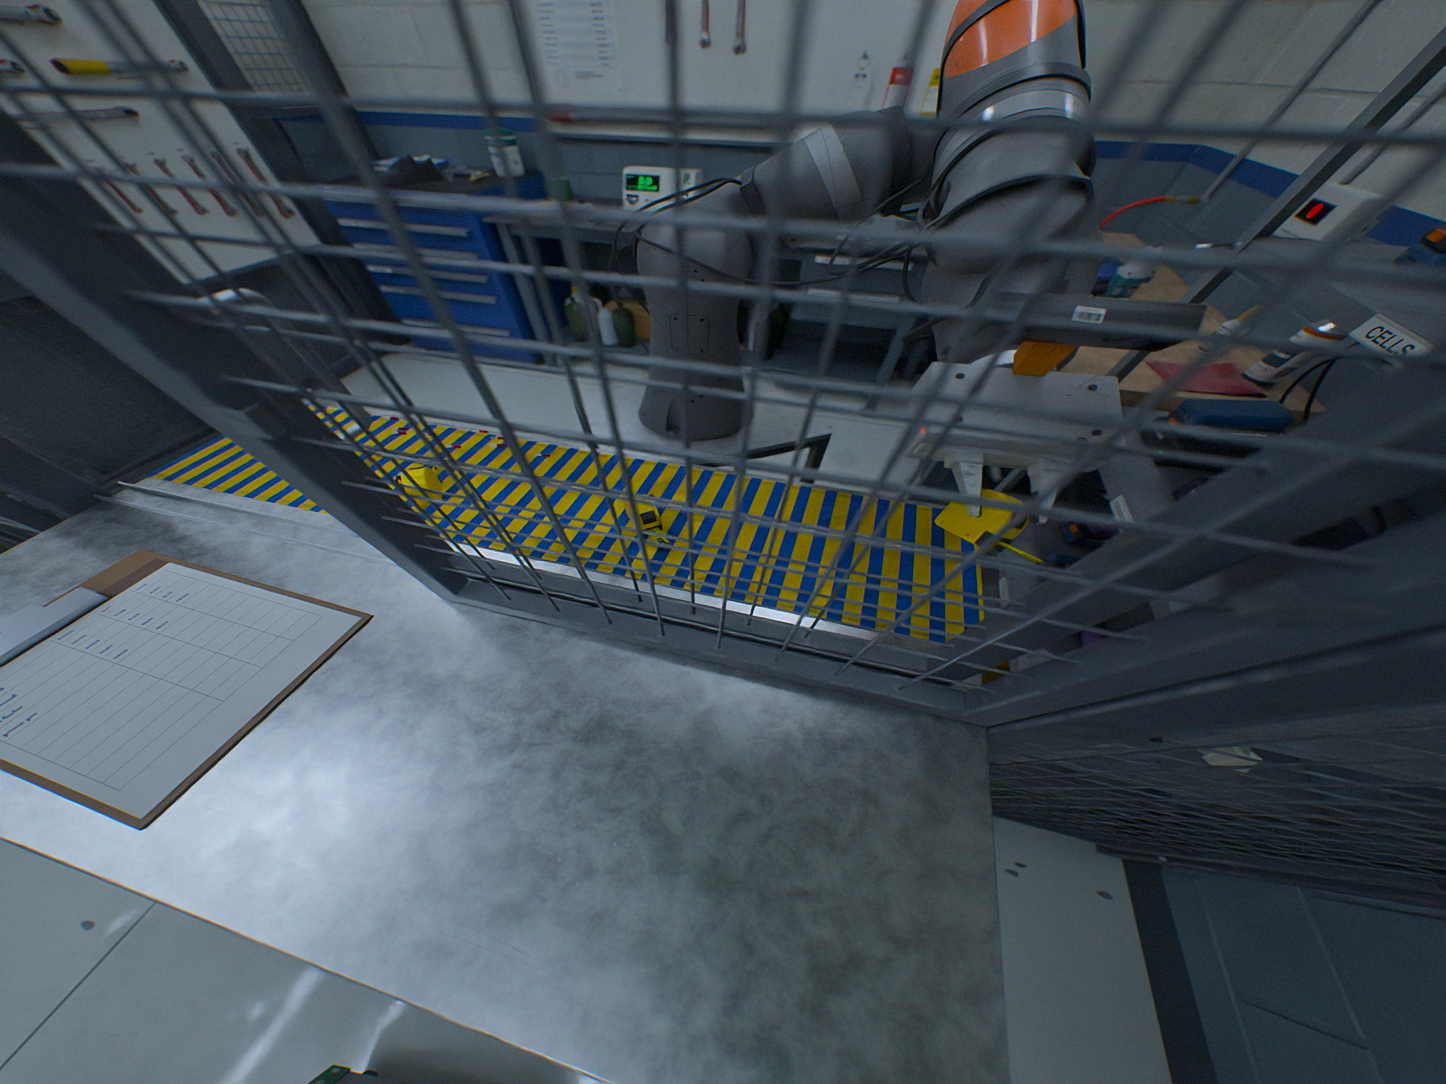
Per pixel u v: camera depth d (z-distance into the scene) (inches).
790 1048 10.55
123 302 7.50
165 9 62.88
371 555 20.74
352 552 20.30
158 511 22.23
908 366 102.54
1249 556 7.42
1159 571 8.27
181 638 17.58
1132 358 34.23
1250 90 58.80
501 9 70.68
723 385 33.62
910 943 11.82
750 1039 10.64
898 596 19.42
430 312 97.91
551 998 11.06
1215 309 52.30
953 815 13.84
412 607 18.82
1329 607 6.19
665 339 29.65
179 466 24.94
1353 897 27.29
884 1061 10.42
